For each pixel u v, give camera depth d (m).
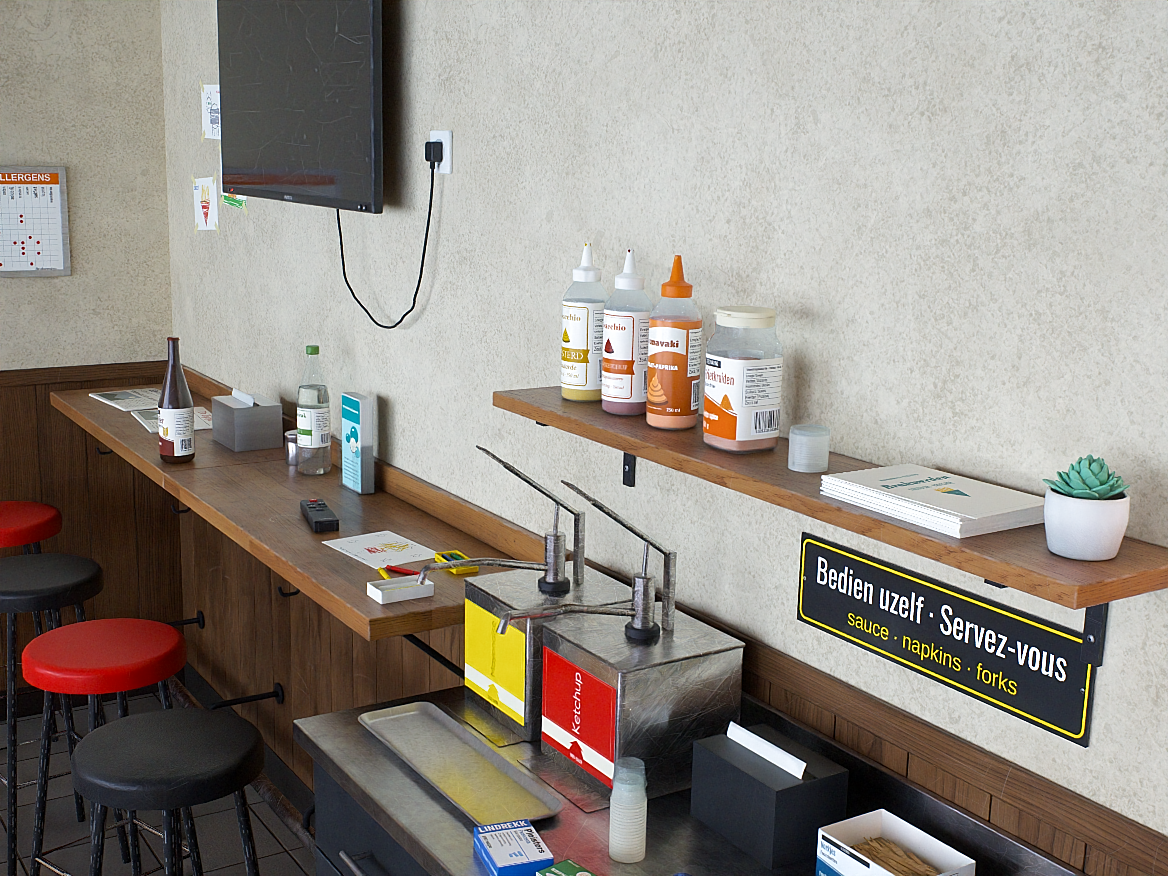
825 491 1.699
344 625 3.506
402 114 2.967
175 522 4.638
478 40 2.664
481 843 1.826
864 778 1.923
